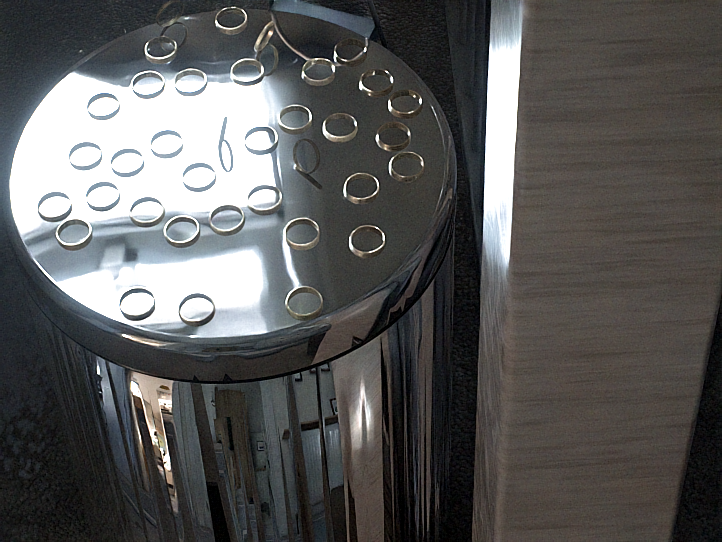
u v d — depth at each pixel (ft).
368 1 3.460
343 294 3.085
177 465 3.332
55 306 3.126
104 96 3.395
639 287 2.511
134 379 3.155
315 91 3.382
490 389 2.909
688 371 2.670
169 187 3.246
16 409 4.538
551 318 2.555
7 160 3.312
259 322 3.054
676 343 2.615
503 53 2.369
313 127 3.324
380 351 3.208
